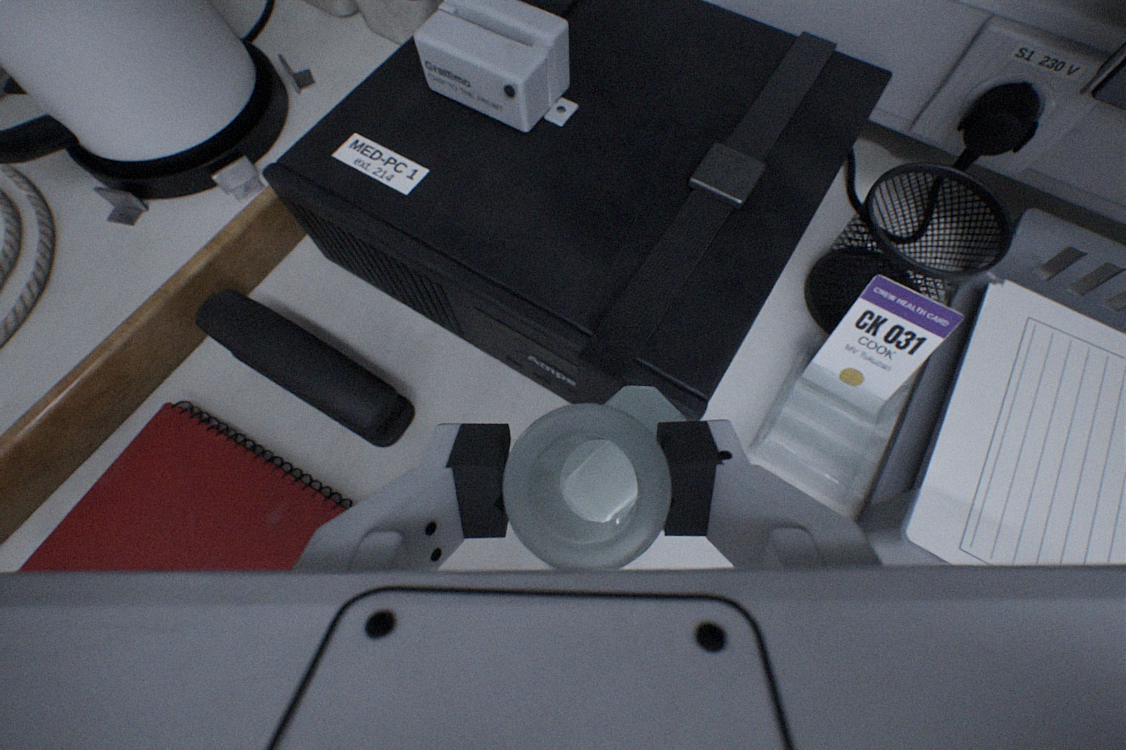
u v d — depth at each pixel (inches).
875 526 11.68
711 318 10.84
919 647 2.03
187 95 15.33
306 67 19.40
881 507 11.93
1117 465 12.56
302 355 12.58
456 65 12.05
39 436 12.53
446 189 12.22
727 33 14.08
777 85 13.16
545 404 14.28
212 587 2.41
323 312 15.47
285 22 20.37
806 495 3.30
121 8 13.27
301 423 14.21
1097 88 8.85
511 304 11.00
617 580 2.40
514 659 2.04
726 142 12.47
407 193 12.18
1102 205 14.61
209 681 2.00
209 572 2.53
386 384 12.88
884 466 13.09
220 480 13.19
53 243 16.50
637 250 11.49
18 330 15.45
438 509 3.67
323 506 12.91
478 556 12.86
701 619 2.17
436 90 13.25
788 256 11.40
